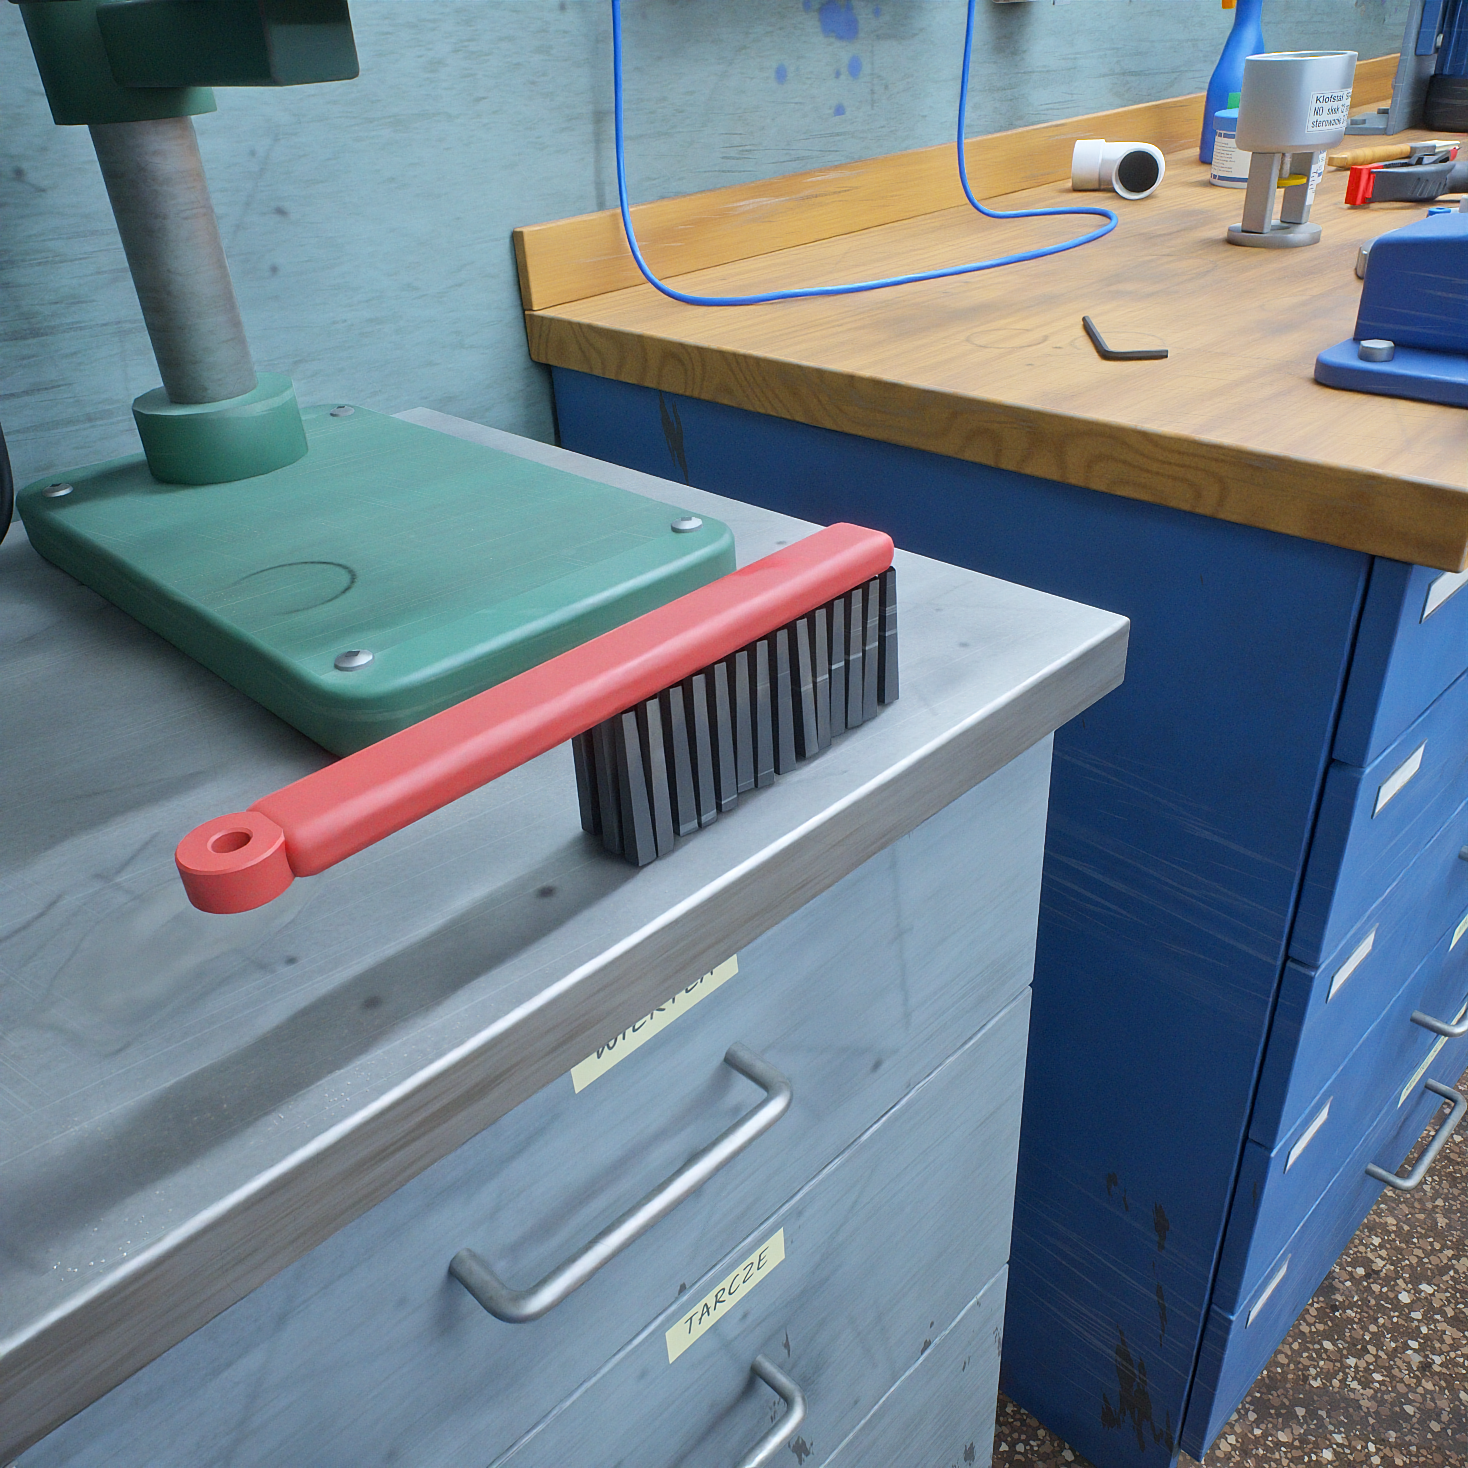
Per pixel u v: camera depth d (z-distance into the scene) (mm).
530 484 665
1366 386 660
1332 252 976
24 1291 296
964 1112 679
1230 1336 891
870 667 490
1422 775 735
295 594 557
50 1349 292
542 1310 405
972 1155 707
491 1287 409
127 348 789
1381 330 686
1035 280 955
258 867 317
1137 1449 1016
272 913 415
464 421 900
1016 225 1167
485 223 934
